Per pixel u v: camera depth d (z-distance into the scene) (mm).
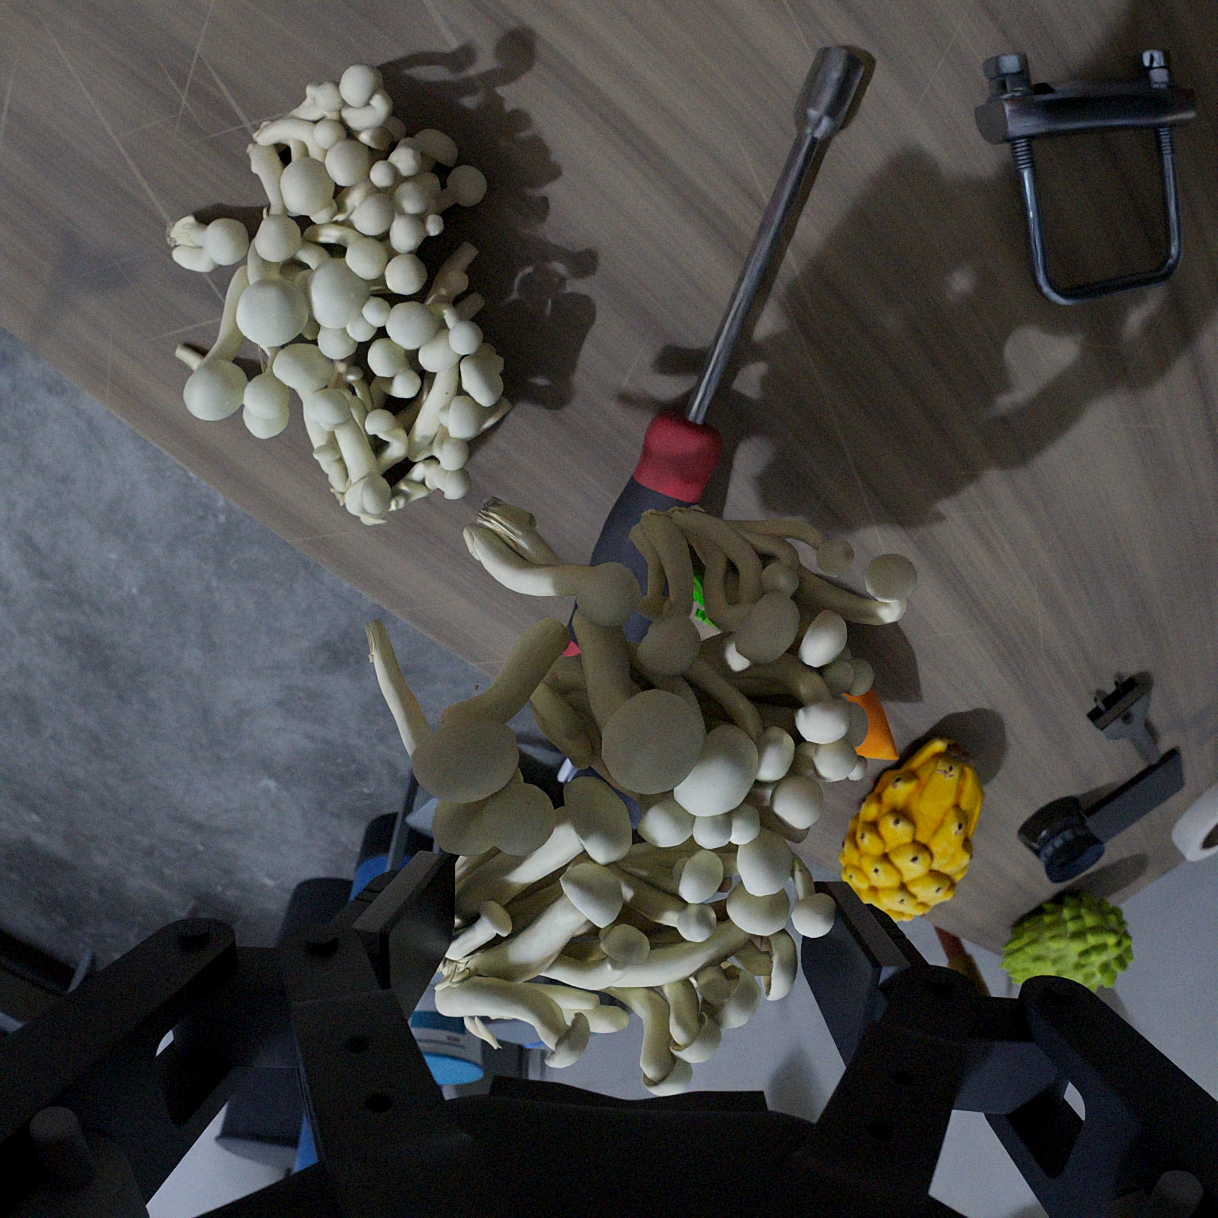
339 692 1352
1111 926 427
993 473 232
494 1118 50
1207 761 398
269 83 130
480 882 116
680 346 194
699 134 157
